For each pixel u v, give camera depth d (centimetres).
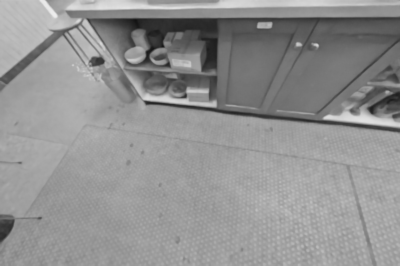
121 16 74.4
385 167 107.0
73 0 334.0
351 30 63.1
